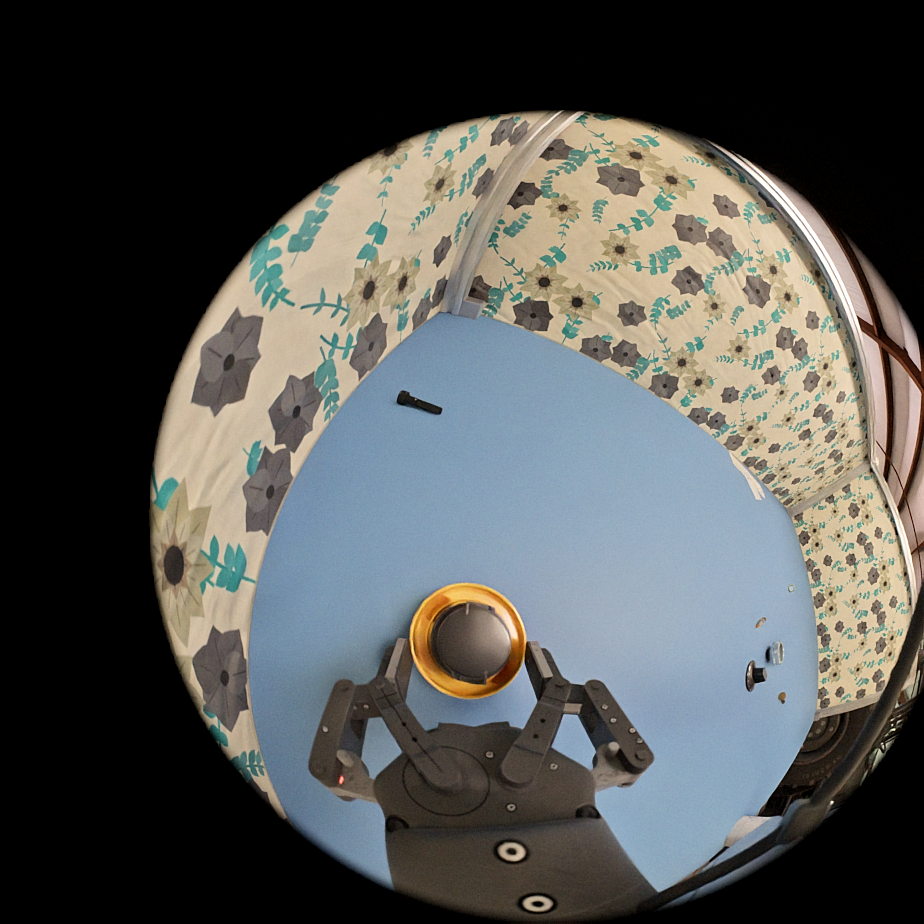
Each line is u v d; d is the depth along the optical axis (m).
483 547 0.204
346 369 0.166
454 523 0.201
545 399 0.332
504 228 0.220
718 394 0.516
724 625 0.308
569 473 0.287
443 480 0.212
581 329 0.421
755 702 0.275
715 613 0.308
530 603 0.201
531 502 0.246
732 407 0.542
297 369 0.094
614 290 0.335
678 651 0.247
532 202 0.172
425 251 0.159
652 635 0.241
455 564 0.187
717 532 0.403
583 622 0.214
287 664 0.084
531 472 0.262
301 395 0.113
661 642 0.242
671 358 0.455
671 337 0.409
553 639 0.196
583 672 0.192
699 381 0.495
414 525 0.184
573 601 0.220
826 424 0.471
